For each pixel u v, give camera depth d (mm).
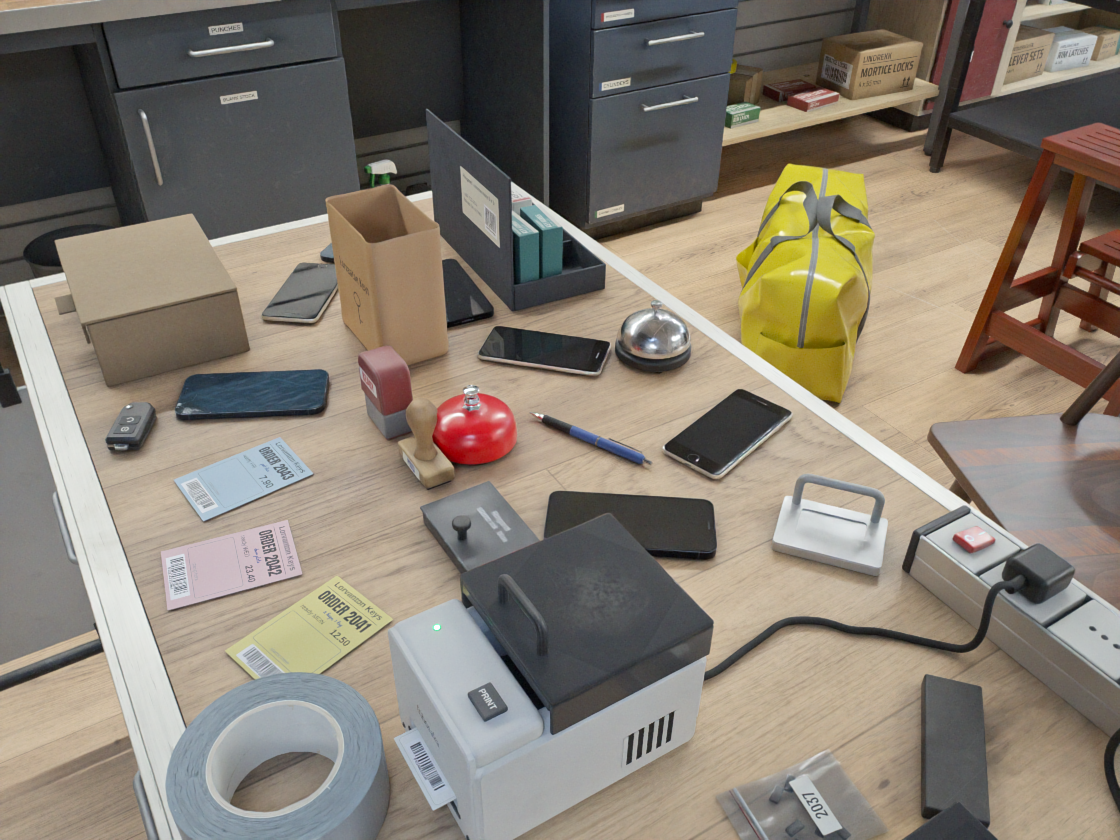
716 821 616
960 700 678
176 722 671
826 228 2416
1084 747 663
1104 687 660
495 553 783
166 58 2110
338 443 927
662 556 804
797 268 2275
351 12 2793
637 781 639
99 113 2406
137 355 995
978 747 647
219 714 617
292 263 1223
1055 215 3322
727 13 2860
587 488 877
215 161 2282
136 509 848
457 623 606
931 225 3246
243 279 1188
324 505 855
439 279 999
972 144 3859
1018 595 716
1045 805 628
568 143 2951
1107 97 3632
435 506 829
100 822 1485
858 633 740
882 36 3574
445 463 873
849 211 2613
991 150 3809
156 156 2171
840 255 2369
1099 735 671
